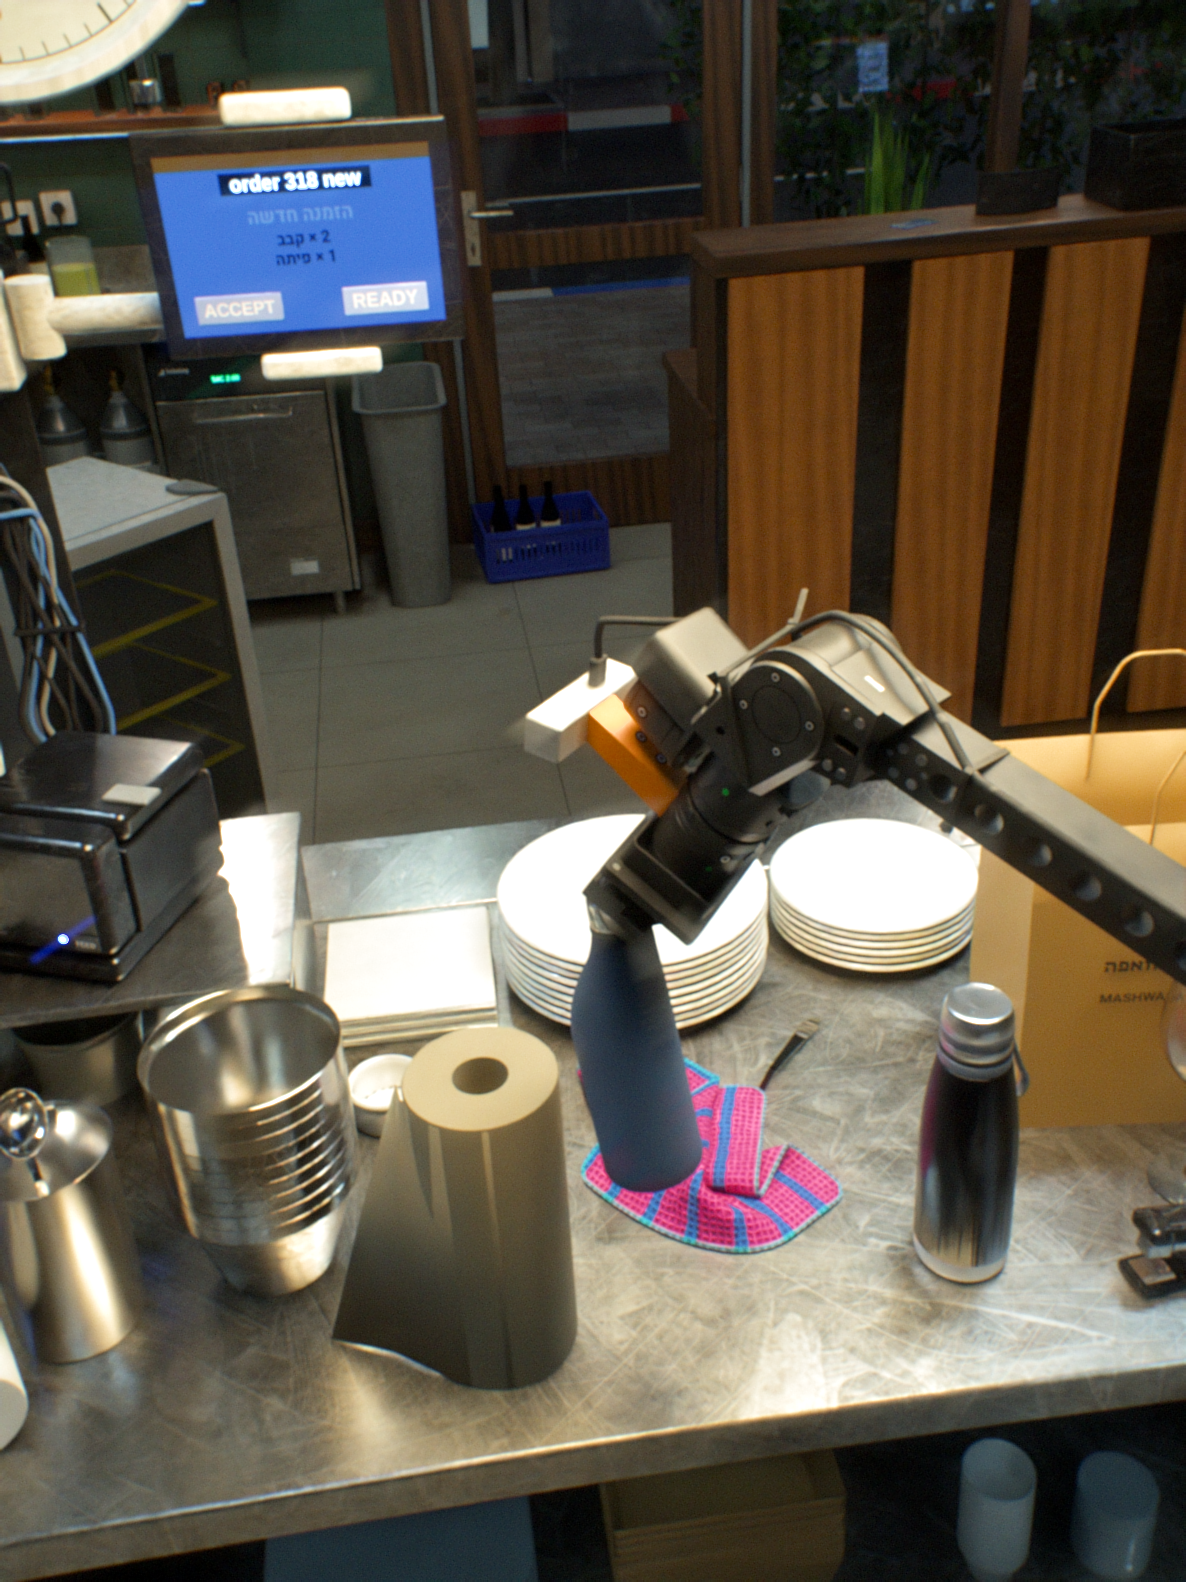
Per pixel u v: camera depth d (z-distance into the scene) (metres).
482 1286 1.094
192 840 1.401
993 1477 1.390
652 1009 0.992
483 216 4.689
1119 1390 1.146
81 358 4.785
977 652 3.553
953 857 1.613
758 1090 1.393
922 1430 1.140
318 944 1.647
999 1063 1.115
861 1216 1.272
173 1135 1.127
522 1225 1.073
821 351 3.147
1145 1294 1.187
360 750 3.963
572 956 1.428
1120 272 3.155
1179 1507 1.462
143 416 4.457
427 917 1.615
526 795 3.715
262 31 4.445
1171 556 3.477
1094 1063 1.319
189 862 1.400
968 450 3.292
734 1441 1.119
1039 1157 1.322
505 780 3.785
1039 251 3.134
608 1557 1.443
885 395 3.231
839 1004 1.512
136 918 1.334
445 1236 1.079
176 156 1.238
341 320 1.312
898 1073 1.421
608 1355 1.166
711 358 3.202
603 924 0.970
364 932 1.598
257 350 1.315
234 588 3.194
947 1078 1.132
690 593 3.747
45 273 4.475
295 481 4.458
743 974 1.489
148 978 1.329
